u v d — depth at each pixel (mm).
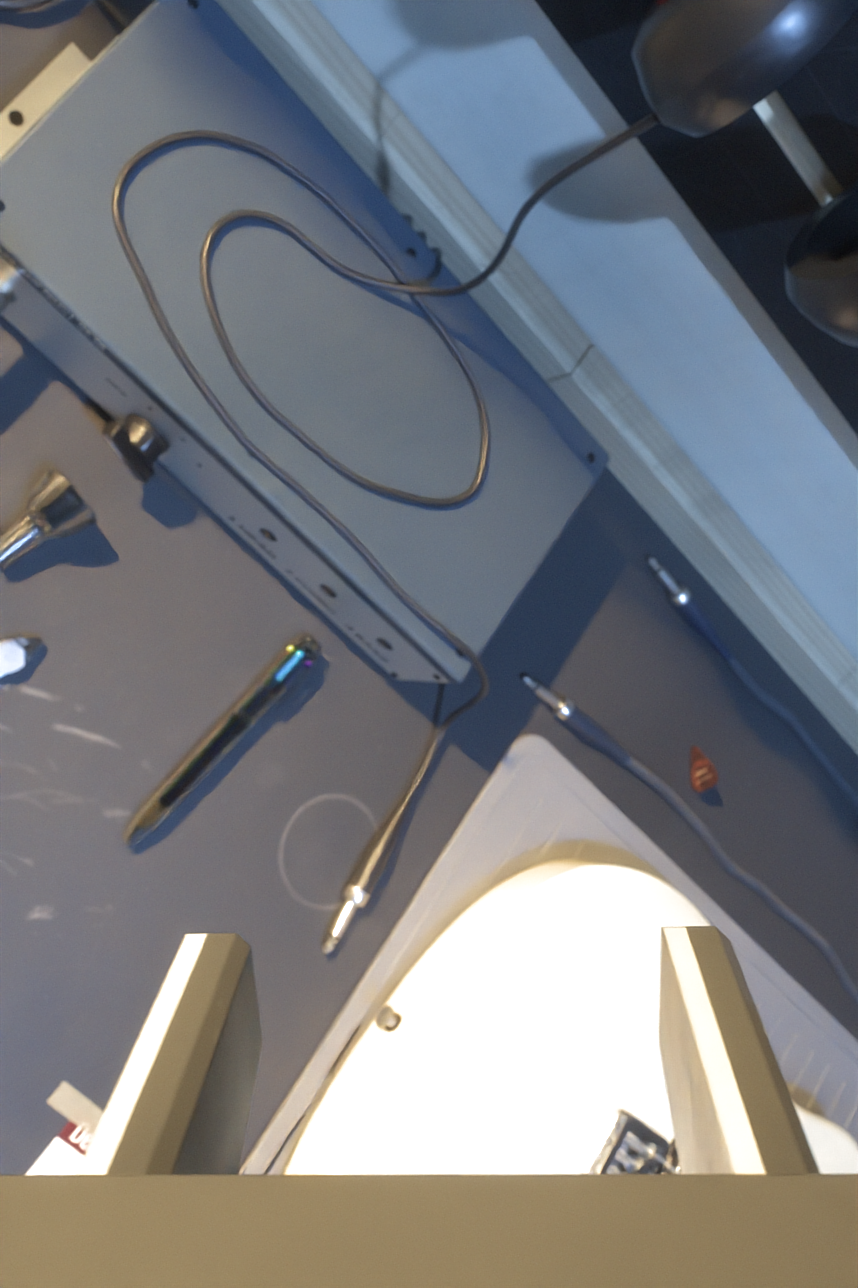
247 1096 168
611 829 785
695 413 747
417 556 627
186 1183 110
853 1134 906
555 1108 708
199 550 645
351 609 642
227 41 572
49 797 606
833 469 717
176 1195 109
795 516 775
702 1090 140
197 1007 156
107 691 621
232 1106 159
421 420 627
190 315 563
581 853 772
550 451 670
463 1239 103
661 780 812
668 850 816
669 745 816
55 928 608
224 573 653
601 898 728
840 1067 898
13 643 589
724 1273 98
